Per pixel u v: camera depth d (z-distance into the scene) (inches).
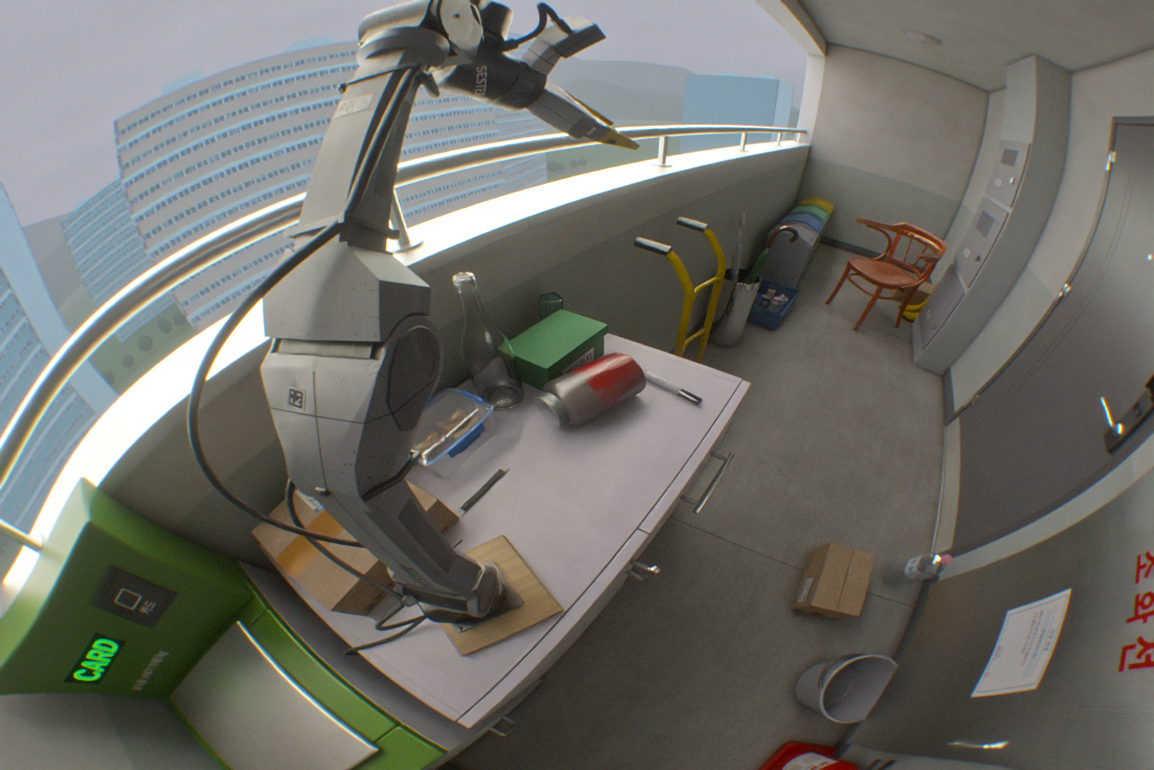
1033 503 27.15
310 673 10.56
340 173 5.46
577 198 28.23
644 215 38.87
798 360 78.40
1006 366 47.20
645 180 34.40
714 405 26.47
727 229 67.57
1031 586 15.00
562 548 18.65
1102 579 6.64
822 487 54.69
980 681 10.71
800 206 111.80
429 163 18.65
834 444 61.13
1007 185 41.40
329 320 6.09
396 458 7.17
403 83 4.96
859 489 53.87
